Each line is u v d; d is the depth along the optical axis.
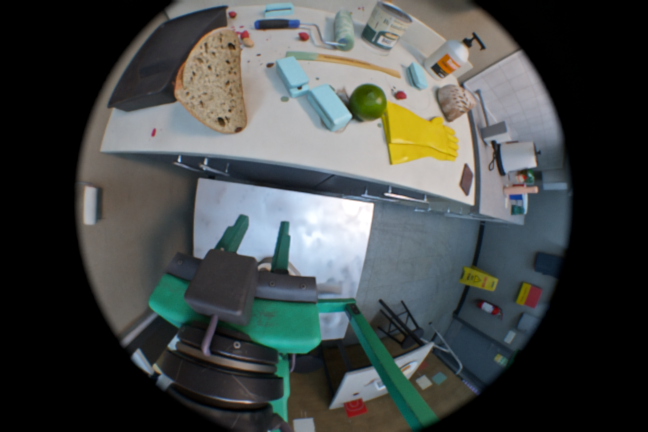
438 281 1.495
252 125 0.225
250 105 0.223
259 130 0.228
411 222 1.351
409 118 0.274
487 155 0.393
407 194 0.585
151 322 0.266
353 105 0.218
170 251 0.530
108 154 0.153
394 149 0.273
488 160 0.394
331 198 0.446
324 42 0.225
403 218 1.328
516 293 0.757
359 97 0.201
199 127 0.203
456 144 0.314
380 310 1.287
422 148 0.296
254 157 0.228
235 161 0.383
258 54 0.218
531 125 0.278
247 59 0.215
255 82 0.222
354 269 0.465
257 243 0.404
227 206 0.385
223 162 0.408
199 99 0.122
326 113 0.220
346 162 0.259
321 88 0.213
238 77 0.130
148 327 0.234
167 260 0.497
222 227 0.382
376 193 0.729
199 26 0.137
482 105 0.358
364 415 0.369
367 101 0.199
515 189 0.370
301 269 0.430
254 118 0.225
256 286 0.075
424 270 1.418
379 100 0.195
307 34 0.218
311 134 0.246
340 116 0.220
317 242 0.439
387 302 1.321
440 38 0.230
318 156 0.249
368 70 0.270
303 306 0.074
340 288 0.456
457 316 1.590
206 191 0.370
